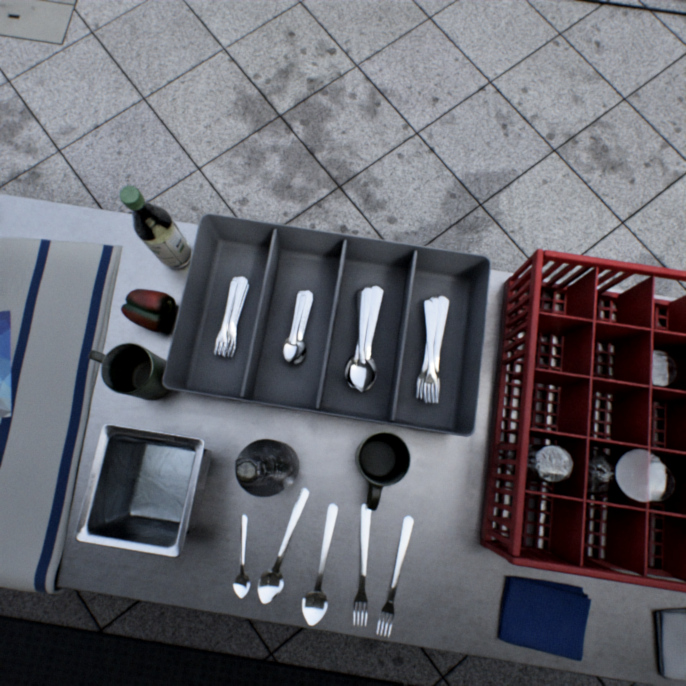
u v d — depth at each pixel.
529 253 1.955
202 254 0.932
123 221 1.010
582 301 0.874
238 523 0.892
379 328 0.968
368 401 0.938
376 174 2.015
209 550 0.881
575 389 0.847
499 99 2.099
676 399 0.857
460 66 2.129
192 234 1.007
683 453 0.781
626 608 0.873
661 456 0.876
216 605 0.863
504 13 2.190
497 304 0.987
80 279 0.980
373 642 1.653
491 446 0.912
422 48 2.145
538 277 0.825
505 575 0.881
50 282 0.978
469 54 2.143
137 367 0.939
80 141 2.024
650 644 0.861
